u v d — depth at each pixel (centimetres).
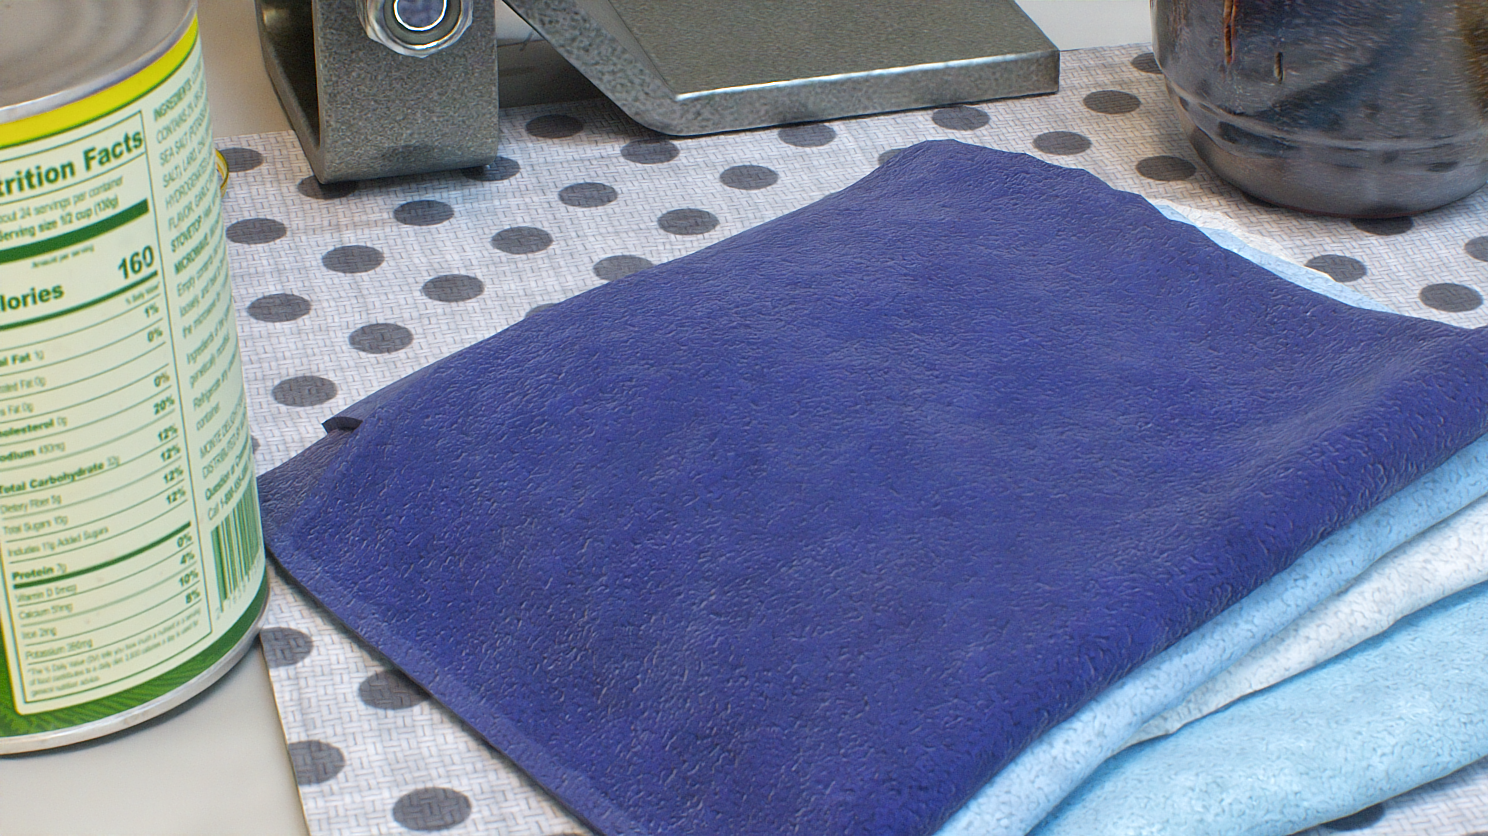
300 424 61.8
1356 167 67.0
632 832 50.8
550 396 56.9
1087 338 57.6
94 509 52.2
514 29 77.0
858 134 71.8
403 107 67.9
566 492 55.1
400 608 55.5
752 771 50.3
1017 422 55.2
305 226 68.3
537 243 67.7
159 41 50.5
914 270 59.6
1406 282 66.4
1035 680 49.7
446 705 53.9
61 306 50.5
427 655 54.7
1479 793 52.6
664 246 67.6
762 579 52.5
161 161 51.0
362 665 55.4
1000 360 56.9
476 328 64.8
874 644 50.9
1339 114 66.1
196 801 52.8
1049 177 62.2
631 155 71.0
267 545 57.7
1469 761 52.4
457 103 68.2
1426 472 53.7
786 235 61.4
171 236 51.6
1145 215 60.4
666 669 52.1
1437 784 52.8
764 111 71.7
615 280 60.1
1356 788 51.2
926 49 73.0
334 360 63.7
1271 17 65.7
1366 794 51.4
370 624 55.5
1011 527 52.6
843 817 49.0
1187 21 67.2
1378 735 51.7
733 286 59.3
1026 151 71.2
